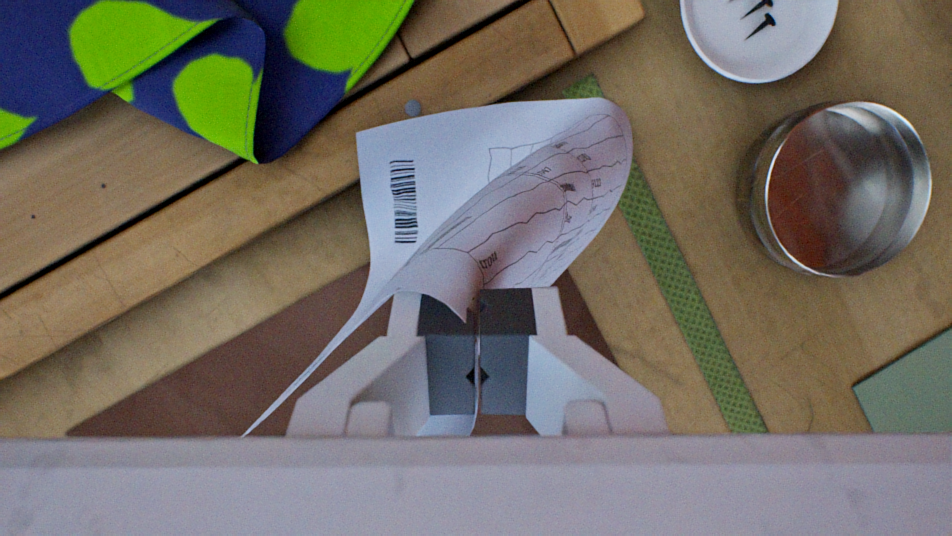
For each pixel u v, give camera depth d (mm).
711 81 271
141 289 247
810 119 275
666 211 278
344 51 235
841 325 291
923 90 279
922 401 298
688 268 282
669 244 279
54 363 268
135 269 246
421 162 252
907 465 74
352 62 236
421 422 118
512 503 71
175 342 271
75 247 242
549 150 193
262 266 269
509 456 77
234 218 246
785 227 281
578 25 245
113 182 239
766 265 285
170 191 241
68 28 216
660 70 269
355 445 79
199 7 214
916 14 274
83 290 246
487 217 147
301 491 72
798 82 274
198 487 73
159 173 240
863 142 278
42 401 270
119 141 237
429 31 239
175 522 69
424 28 239
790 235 281
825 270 273
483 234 138
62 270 244
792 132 249
